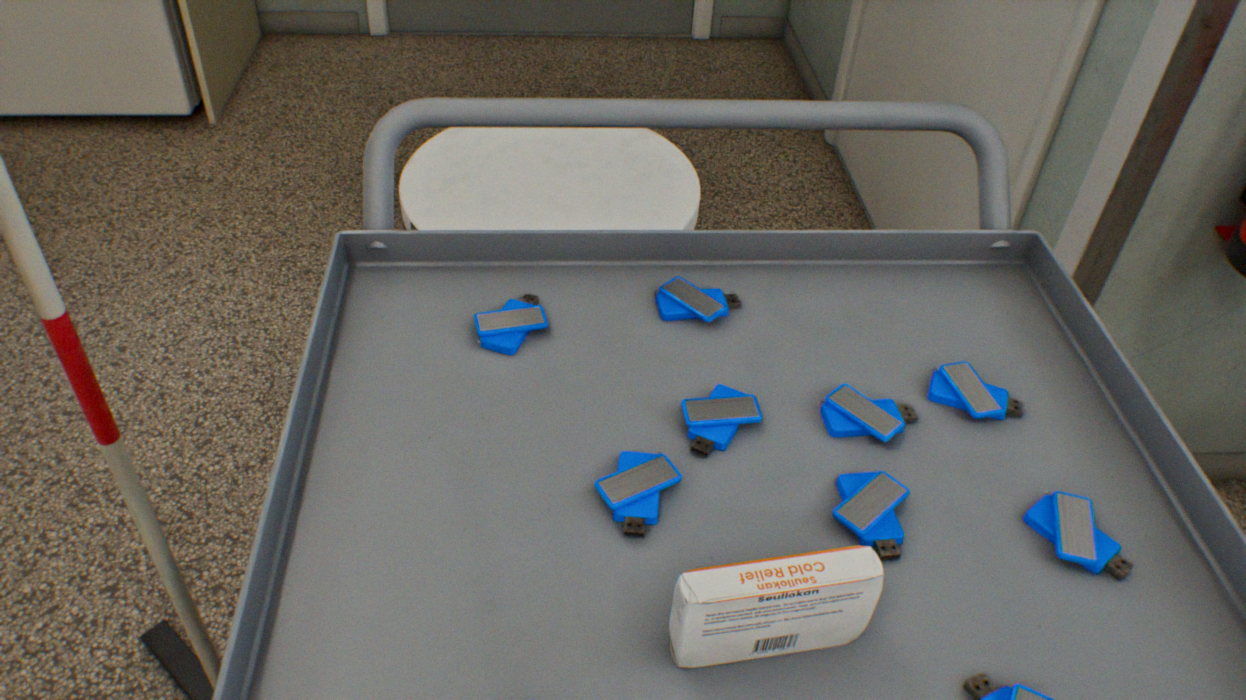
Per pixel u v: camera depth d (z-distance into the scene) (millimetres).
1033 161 1488
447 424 619
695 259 759
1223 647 514
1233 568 541
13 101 2404
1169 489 597
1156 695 492
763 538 560
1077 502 575
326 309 676
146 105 2434
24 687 1319
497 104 744
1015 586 540
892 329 708
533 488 582
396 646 498
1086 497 579
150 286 1996
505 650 499
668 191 1068
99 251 2081
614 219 1019
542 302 717
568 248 745
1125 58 1269
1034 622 523
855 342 696
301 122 2537
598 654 499
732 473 597
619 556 547
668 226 1024
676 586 473
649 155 1123
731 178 2402
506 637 505
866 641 511
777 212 2294
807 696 486
